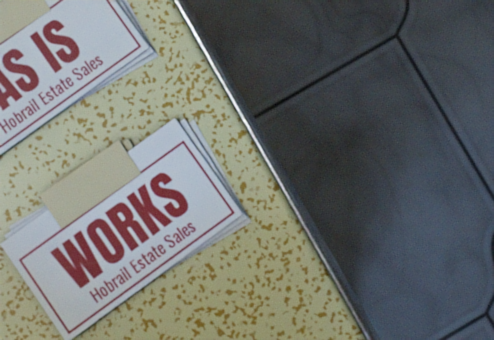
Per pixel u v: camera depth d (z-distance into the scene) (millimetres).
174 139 453
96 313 445
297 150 1192
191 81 458
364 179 1186
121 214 450
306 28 1209
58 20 461
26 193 455
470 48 1200
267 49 1207
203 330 445
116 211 450
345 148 1191
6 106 457
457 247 1174
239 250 449
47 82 458
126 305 448
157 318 447
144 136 456
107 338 446
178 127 453
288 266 447
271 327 445
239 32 1211
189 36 461
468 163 1184
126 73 459
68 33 460
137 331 446
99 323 447
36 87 457
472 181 1182
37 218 451
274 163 455
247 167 453
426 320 1165
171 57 460
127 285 446
